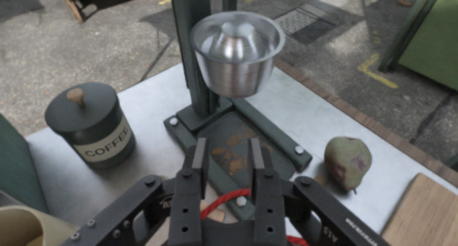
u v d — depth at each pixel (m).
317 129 0.478
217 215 0.352
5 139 0.377
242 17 0.320
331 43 2.359
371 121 0.492
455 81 1.755
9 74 2.040
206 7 0.325
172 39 2.399
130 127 0.445
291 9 2.821
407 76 2.036
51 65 2.123
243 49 0.269
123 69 2.091
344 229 0.093
